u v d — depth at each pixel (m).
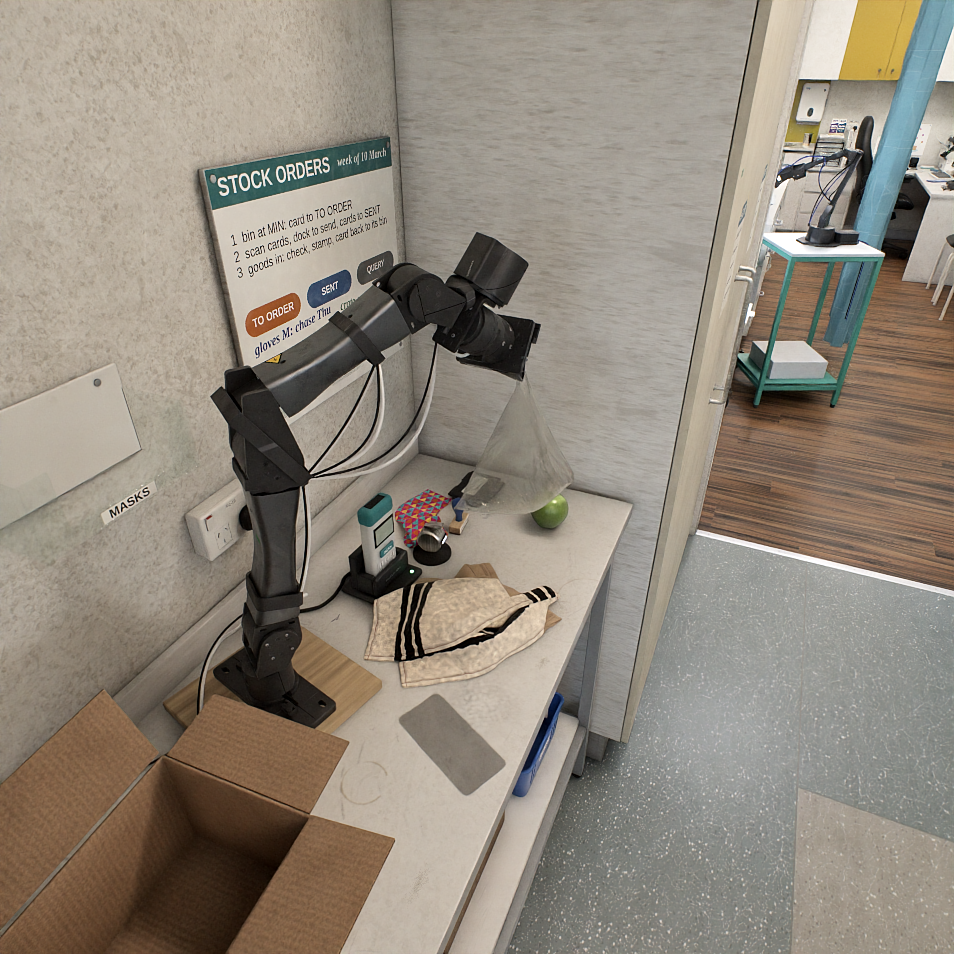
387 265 1.240
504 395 1.384
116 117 0.709
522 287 1.248
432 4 1.070
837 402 3.809
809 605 2.395
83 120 0.677
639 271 1.145
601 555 1.220
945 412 3.703
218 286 0.891
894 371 4.187
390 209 1.207
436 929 0.696
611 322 1.211
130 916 0.701
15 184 0.632
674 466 1.306
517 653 1.019
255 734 0.715
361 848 0.602
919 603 2.405
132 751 0.677
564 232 1.165
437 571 1.182
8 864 0.571
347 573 1.165
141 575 0.880
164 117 0.761
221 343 0.919
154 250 0.788
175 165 0.789
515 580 1.162
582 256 1.173
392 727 0.906
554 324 1.259
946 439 3.440
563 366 1.295
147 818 0.696
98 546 0.808
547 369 1.312
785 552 2.649
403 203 1.263
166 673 0.939
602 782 1.809
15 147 0.625
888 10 6.123
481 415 1.433
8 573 0.711
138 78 0.722
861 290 3.787
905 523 2.818
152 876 0.722
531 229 1.186
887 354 4.427
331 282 1.094
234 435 0.755
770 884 1.586
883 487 3.055
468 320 0.792
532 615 1.044
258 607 0.819
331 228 1.063
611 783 1.807
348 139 1.074
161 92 0.751
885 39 6.230
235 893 0.722
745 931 1.501
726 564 2.589
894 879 1.596
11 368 0.666
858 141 6.149
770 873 1.608
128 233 0.752
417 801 0.816
